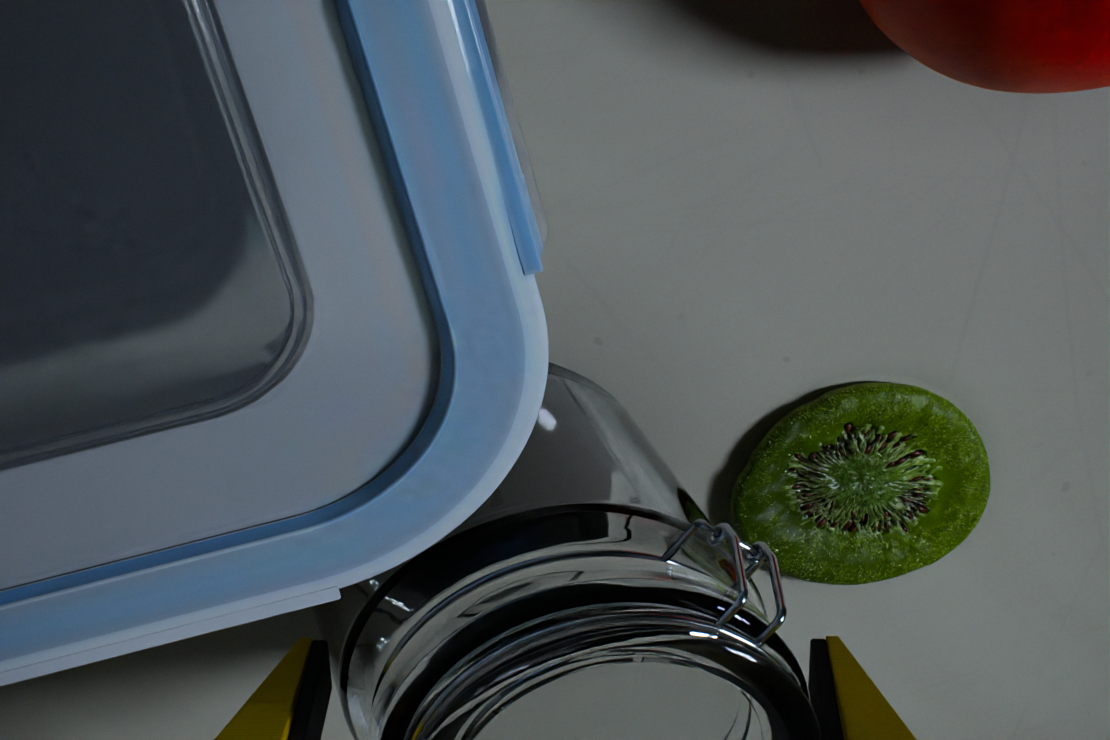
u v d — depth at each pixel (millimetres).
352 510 257
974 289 354
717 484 360
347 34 233
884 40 331
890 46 332
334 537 257
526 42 319
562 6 317
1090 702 399
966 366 361
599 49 322
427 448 255
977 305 356
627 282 340
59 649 256
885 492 363
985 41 291
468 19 234
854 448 358
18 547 252
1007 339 360
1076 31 286
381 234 244
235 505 255
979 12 287
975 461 364
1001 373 363
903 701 389
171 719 357
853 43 330
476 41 235
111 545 254
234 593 258
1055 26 285
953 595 381
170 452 251
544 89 323
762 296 346
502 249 246
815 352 353
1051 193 349
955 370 360
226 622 260
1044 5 283
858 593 377
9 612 252
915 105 337
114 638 258
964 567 379
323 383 251
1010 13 285
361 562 260
